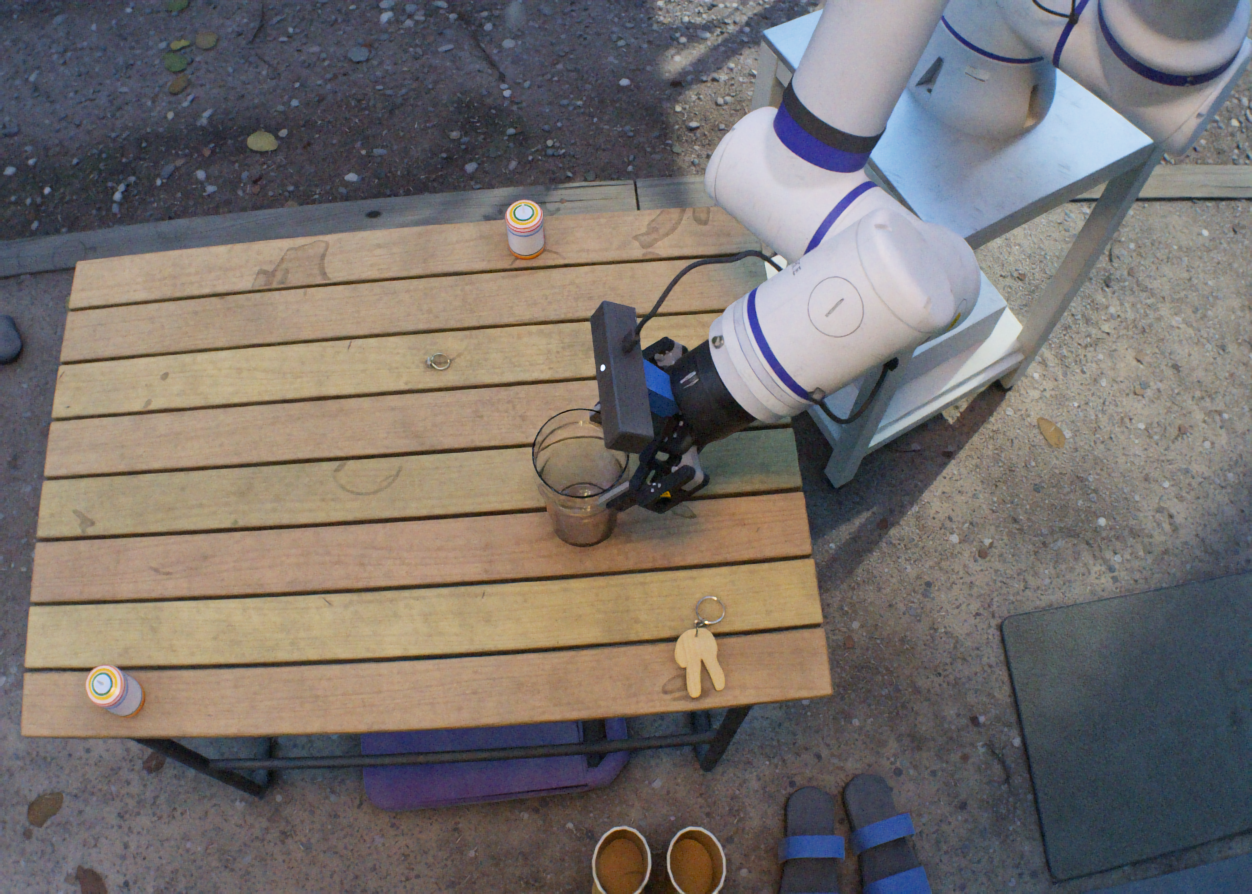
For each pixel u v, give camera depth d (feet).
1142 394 6.396
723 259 2.775
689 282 4.003
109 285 4.004
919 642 5.759
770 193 3.035
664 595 3.506
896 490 6.133
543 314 3.943
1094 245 5.013
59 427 3.746
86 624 3.436
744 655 3.422
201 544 3.565
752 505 3.637
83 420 3.759
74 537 3.581
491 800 5.320
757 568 3.545
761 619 3.472
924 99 4.265
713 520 3.615
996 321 5.829
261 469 3.683
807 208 2.989
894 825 5.105
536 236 3.938
